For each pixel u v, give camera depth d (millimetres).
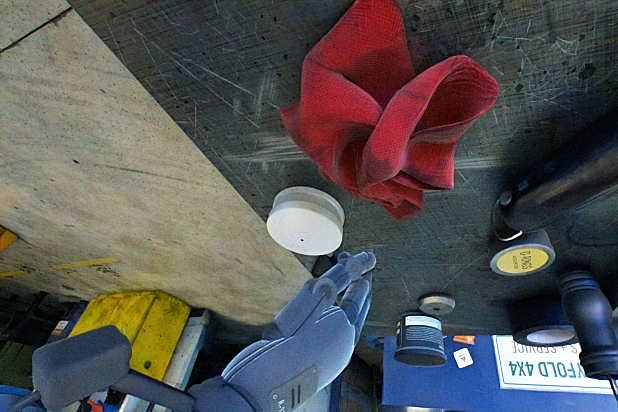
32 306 3487
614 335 368
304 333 203
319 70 201
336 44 201
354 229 407
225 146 310
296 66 235
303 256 482
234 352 5359
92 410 3044
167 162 1576
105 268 2825
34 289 3568
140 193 1819
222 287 2914
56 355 103
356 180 271
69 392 104
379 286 544
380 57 215
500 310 576
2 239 2355
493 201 335
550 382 1445
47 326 4403
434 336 593
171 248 2361
